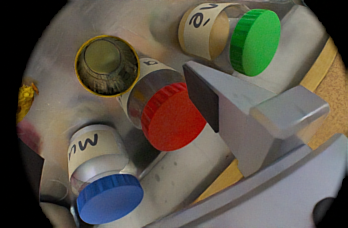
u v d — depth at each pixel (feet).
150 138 0.383
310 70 0.522
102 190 0.391
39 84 0.425
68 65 0.454
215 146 0.654
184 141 0.477
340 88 0.449
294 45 0.662
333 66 0.490
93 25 0.435
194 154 0.688
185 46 0.602
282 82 0.621
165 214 0.629
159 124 0.374
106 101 0.602
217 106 0.183
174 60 0.681
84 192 0.399
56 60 0.424
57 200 0.701
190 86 0.246
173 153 0.750
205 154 0.661
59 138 0.560
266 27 0.405
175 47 0.648
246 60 0.435
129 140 0.783
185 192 0.630
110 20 0.455
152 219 0.647
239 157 0.181
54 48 0.402
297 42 0.660
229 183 0.508
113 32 0.482
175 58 0.678
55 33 0.380
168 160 0.747
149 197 0.707
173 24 0.585
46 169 0.585
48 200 0.664
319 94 0.486
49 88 0.452
